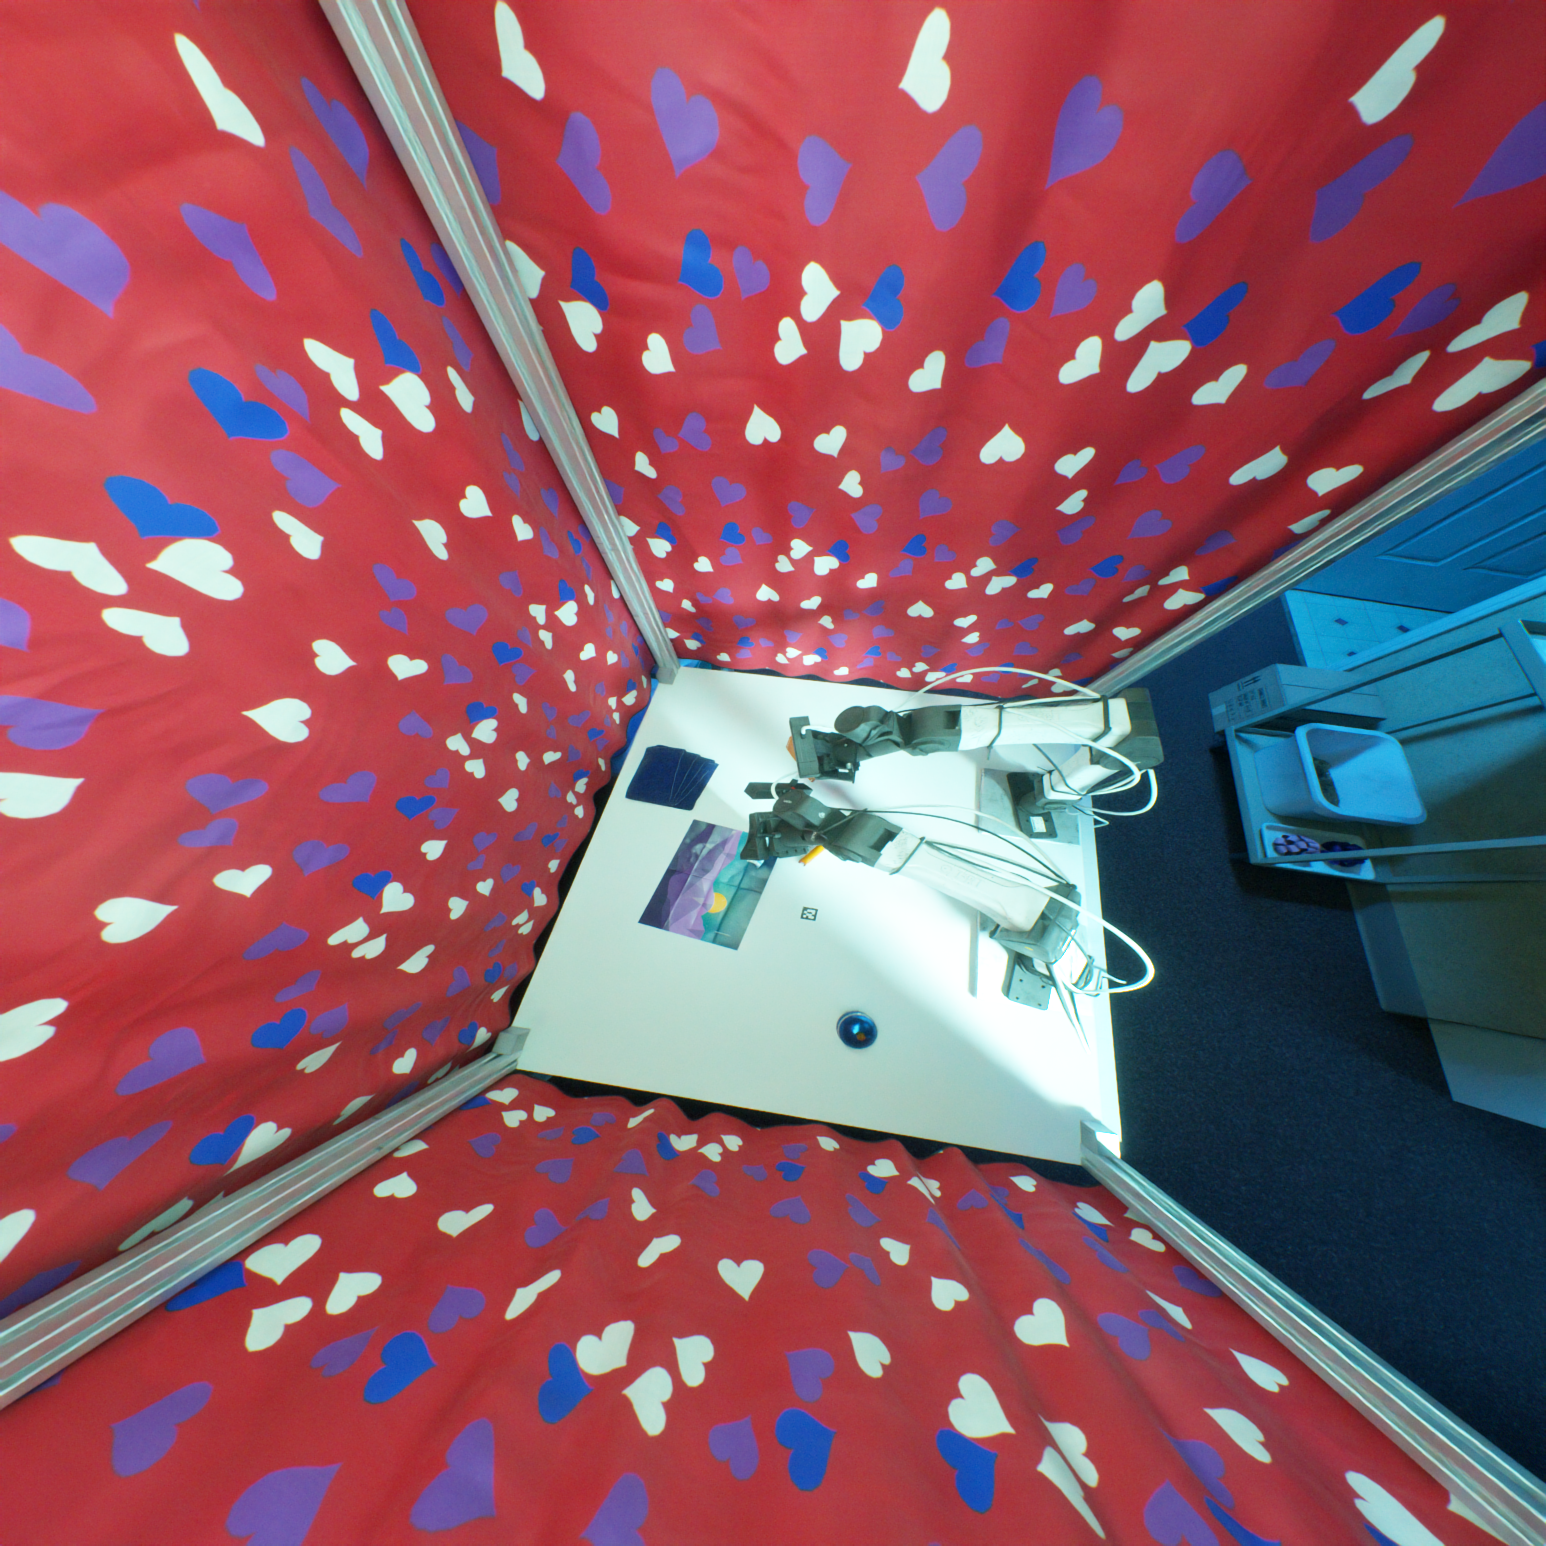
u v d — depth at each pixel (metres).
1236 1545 0.260
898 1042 0.722
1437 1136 1.289
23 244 0.204
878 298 0.386
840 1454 0.276
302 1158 0.411
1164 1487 0.283
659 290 0.397
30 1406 0.245
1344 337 0.370
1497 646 1.405
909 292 0.376
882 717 0.549
